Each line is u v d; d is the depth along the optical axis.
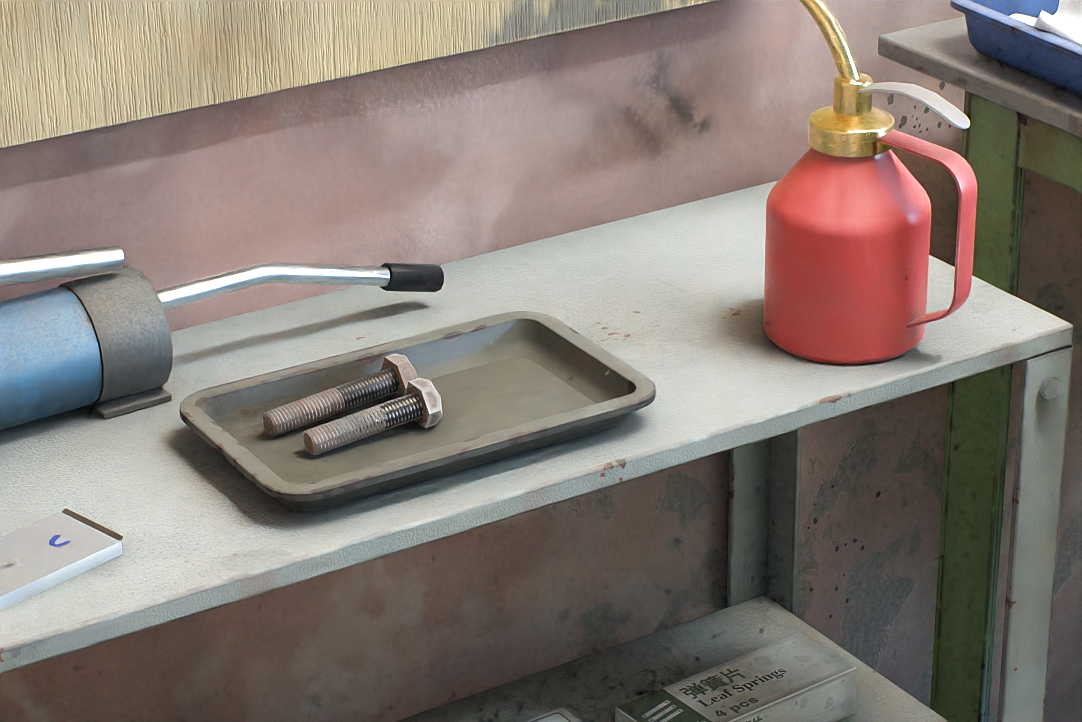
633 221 1.432
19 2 1.176
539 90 1.390
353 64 1.281
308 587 1.422
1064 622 1.773
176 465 1.175
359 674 1.462
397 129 1.351
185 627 1.388
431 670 1.489
